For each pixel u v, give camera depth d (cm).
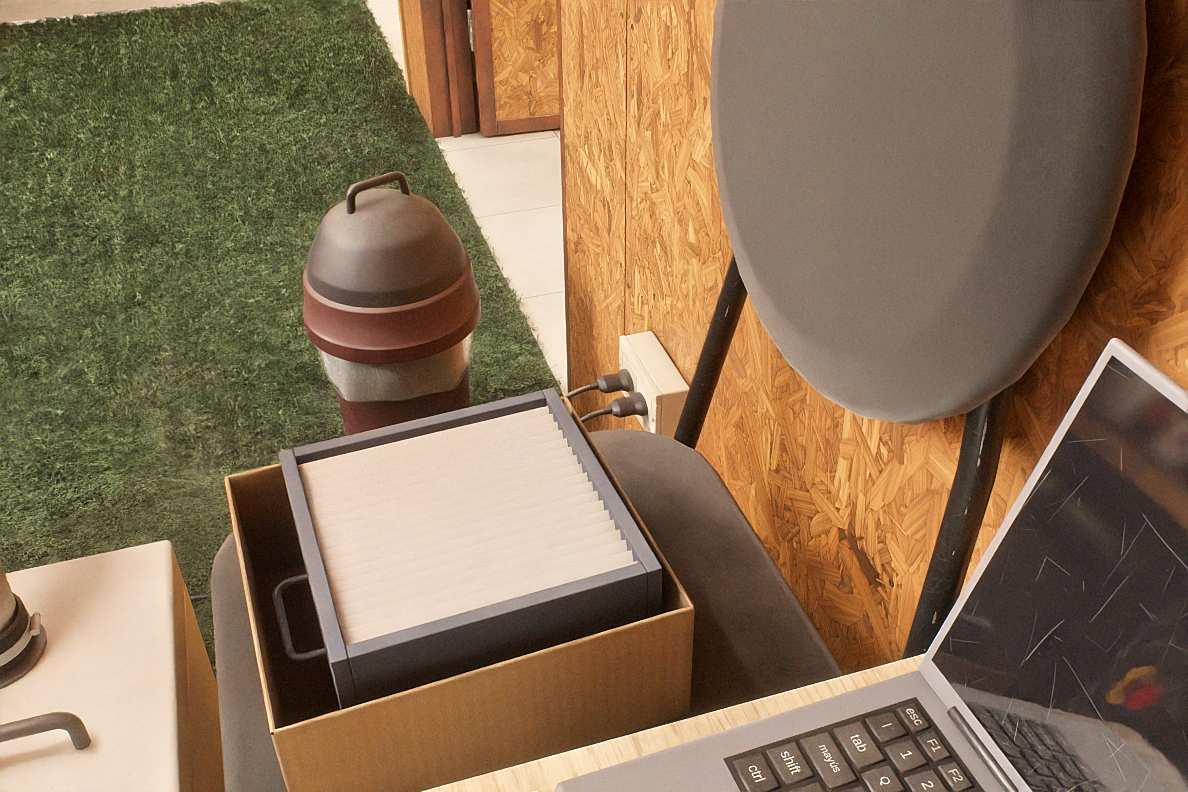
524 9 247.8
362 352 146.4
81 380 187.0
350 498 75.8
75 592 94.5
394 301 143.7
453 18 248.7
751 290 78.0
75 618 92.2
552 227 228.1
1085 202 49.0
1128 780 46.1
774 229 72.6
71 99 282.7
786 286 71.8
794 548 102.7
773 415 101.5
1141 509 46.2
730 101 77.0
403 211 144.9
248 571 74.5
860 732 54.2
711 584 84.9
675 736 56.1
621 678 70.8
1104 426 48.0
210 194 240.9
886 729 54.3
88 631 91.1
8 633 85.9
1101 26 46.9
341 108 276.9
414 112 275.2
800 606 85.3
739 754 53.3
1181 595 44.4
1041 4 48.9
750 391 105.7
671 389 121.2
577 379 171.5
